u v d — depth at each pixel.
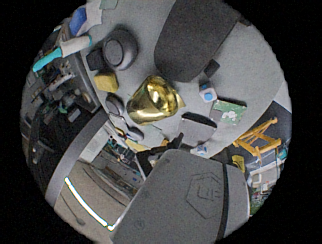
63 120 0.455
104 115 0.556
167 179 0.050
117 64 0.179
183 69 0.130
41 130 0.249
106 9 0.069
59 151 0.282
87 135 0.446
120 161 5.047
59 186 0.194
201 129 0.247
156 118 0.175
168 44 0.105
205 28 0.060
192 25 0.064
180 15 0.058
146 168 0.079
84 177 1.783
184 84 0.190
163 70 0.149
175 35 0.088
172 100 0.211
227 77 0.124
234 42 0.066
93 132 0.492
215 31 0.057
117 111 0.371
